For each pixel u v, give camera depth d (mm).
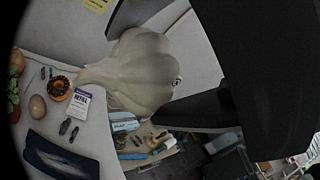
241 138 1890
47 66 133
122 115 496
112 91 50
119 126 438
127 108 57
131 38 50
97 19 240
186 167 1528
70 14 141
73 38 214
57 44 164
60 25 131
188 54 668
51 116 113
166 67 51
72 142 143
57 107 145
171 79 58
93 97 297
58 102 154
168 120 58
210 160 2118
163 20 412
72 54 250
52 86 129
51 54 158
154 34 51
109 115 427
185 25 489
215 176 1335
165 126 63
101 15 240
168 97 62
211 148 2147
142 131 600
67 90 187
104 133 259
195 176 1485
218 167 1405
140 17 50
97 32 278
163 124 63
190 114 51
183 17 432
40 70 98
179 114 56
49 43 125
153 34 50
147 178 947
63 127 129
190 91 1069
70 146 132
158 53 53
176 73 60
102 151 213
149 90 52
